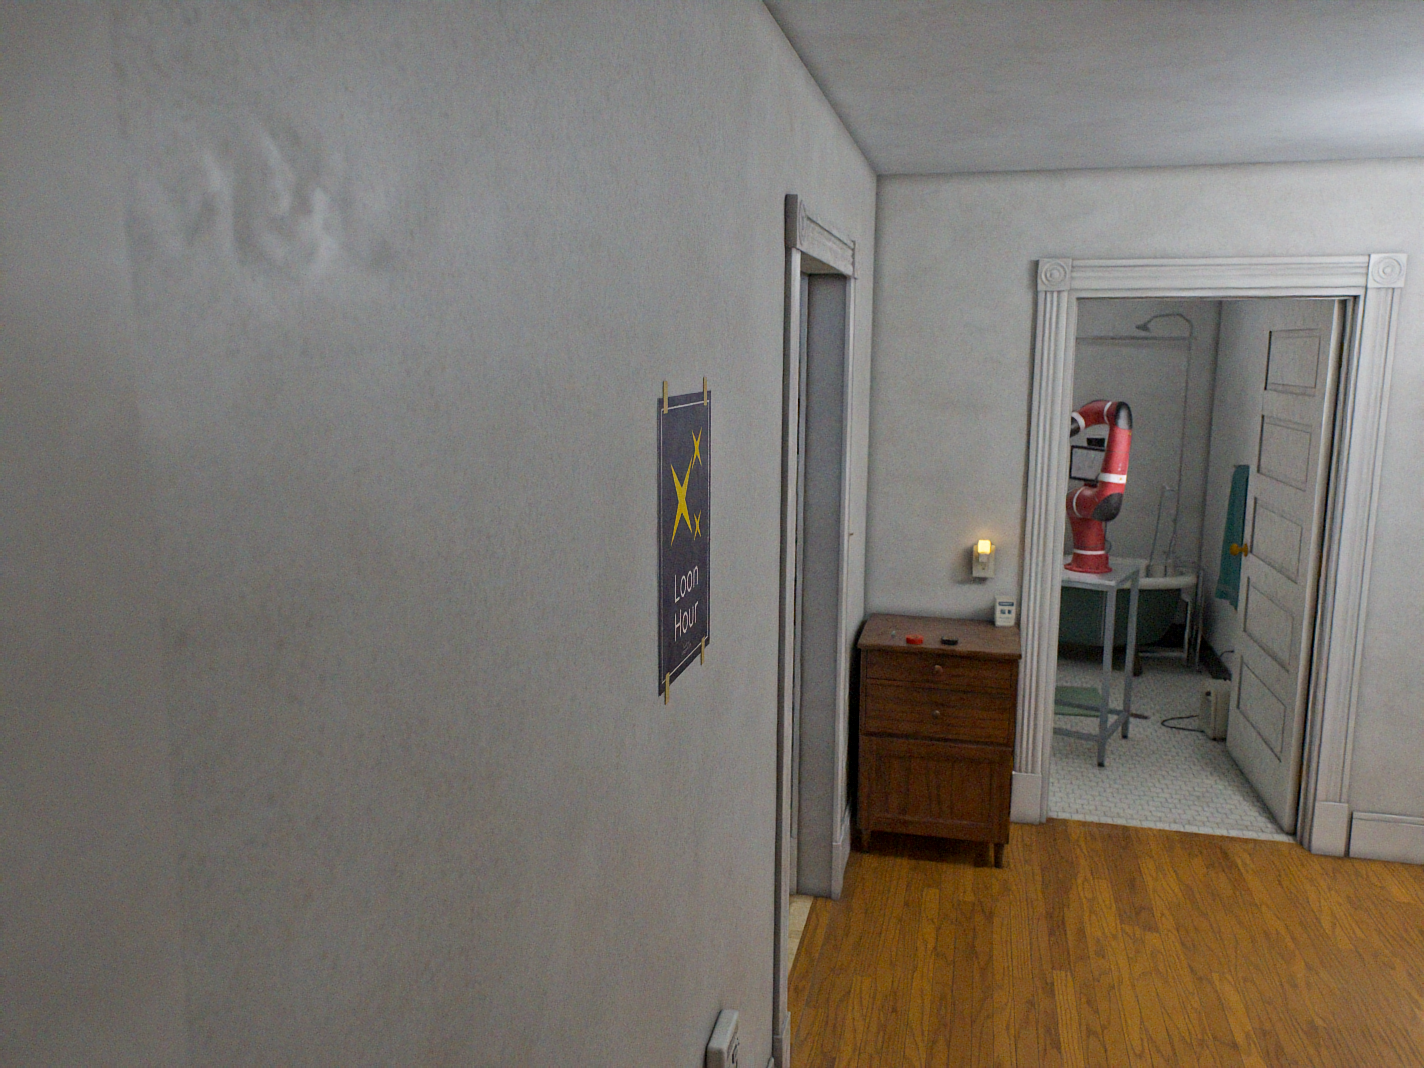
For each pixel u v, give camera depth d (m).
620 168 1.324
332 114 0.750
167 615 0.618
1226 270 3.913
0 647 0.426
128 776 0.493
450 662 0.951
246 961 0.701
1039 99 2.861
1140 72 2.582
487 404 0.999
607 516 1.333
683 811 1.754
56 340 0.445
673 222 1.552
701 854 1.887
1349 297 3.898
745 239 2.007
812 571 3.609
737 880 2.196
